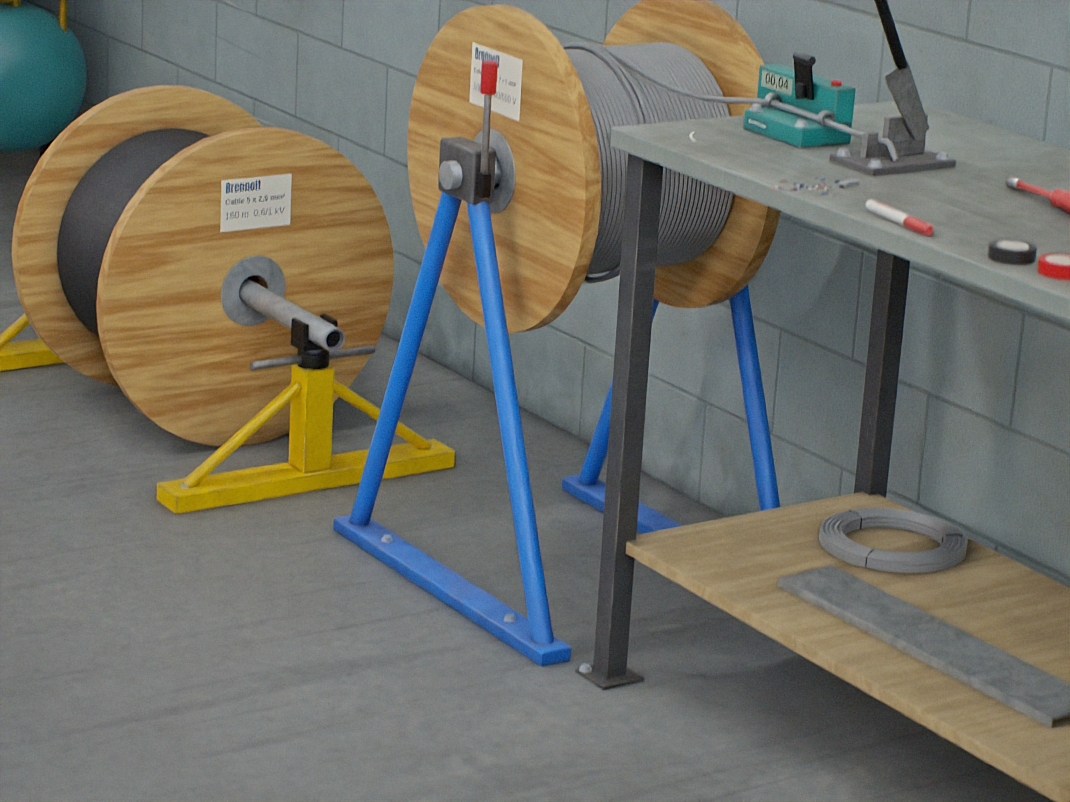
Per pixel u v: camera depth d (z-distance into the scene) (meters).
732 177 3.981
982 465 4.601
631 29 4.839
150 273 5.213
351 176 5.398
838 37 4.766
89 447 5.384
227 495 5.118
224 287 5.310
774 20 4.905
